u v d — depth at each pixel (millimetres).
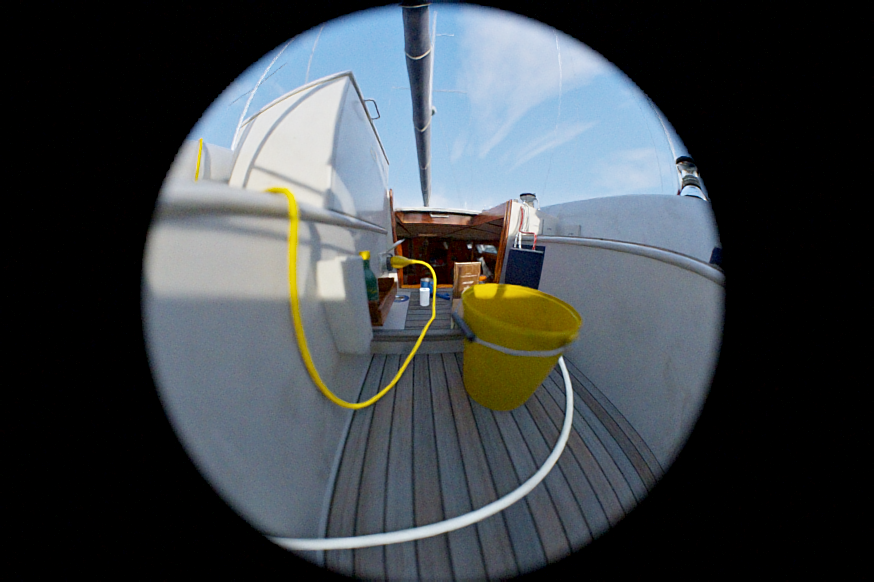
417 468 181
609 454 100
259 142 124
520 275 684
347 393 299
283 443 90
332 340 271
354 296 256
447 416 291
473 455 203
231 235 66
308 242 195
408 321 560
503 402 273
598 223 510
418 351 523
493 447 213
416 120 965
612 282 280
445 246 6434
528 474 145
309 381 181
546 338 179
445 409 309
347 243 339
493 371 252
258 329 106
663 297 122
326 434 181
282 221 134
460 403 324
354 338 277
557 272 515
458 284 671
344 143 215
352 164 277
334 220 254
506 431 242
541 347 191
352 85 136
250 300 97
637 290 199
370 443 217
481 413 294
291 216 124
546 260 574
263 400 90
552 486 105
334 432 206
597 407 224
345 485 126
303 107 120
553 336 176
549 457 157
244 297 90
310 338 202
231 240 68
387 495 126
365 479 147
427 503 119
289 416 120
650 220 222
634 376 175
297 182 195
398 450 212
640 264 185
